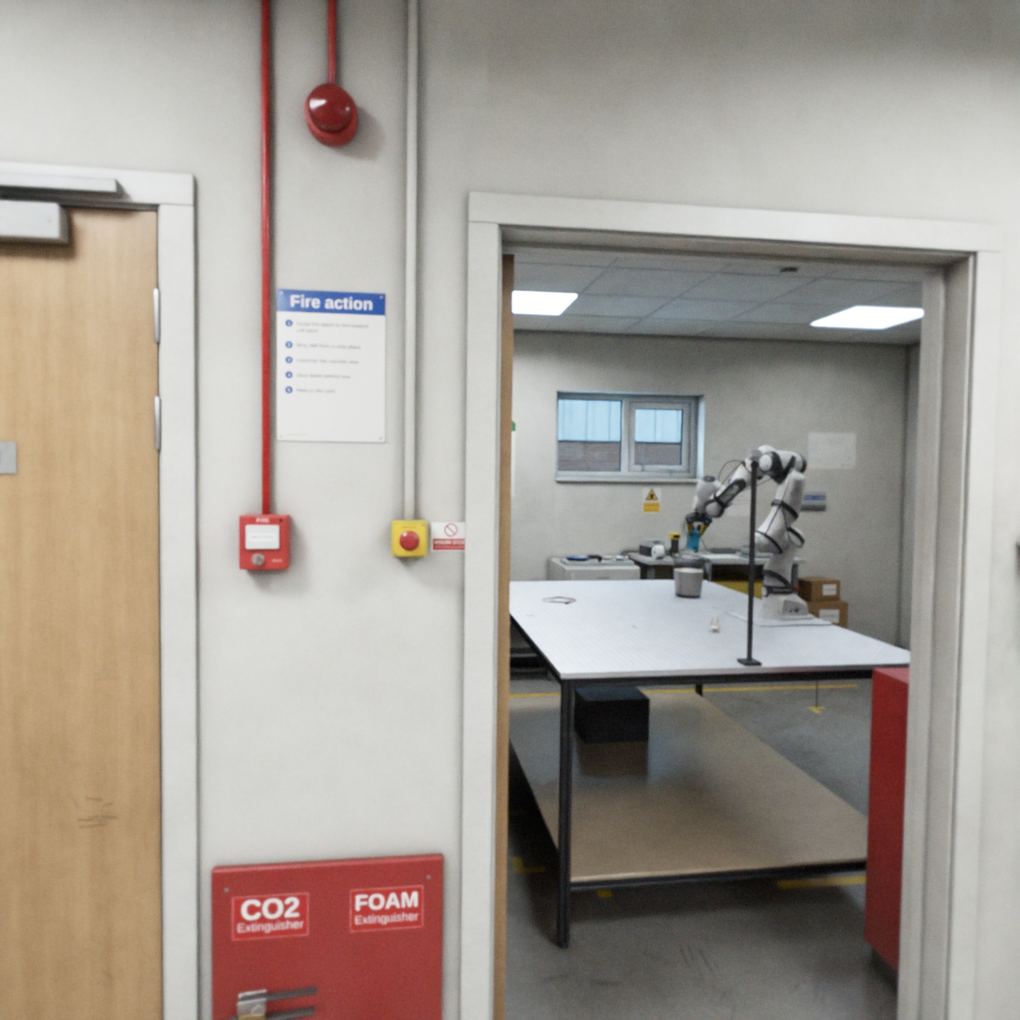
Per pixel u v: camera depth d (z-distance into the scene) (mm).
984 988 1743
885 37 1611
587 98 1529
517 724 3791
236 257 1449
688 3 1549
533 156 1519
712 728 3767
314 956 1505
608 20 1528
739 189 1581
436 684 1537
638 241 1583
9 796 1436
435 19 1481
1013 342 1683
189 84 1424
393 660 1523
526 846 3013
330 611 1502
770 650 2641
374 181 1478
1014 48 1653
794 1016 2084
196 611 1467
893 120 1621
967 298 1667
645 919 2529
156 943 1485
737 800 2938
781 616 3148
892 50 1614
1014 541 1704
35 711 1436
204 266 1442
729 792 3011
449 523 1525
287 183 1456
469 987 1559
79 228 1410
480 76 1498
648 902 2630
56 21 1388
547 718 3890
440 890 1534
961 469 1682
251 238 1451
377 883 1516
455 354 1514
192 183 1420
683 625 3059
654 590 3967
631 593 3858
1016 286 1678
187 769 1463
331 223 1470
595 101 1531
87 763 1453
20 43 1382
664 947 2381
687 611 3372
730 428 5956
